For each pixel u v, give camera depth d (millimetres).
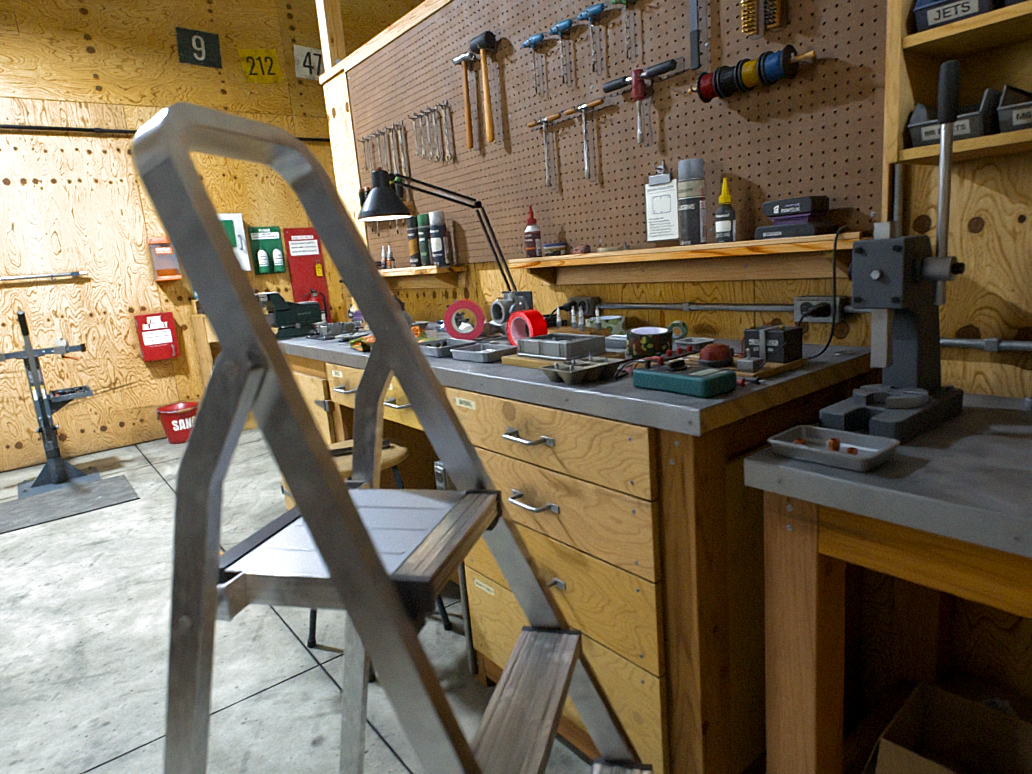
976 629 1344
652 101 1703
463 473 853
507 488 1469
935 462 919
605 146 1858
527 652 839
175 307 4938
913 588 1336
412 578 613
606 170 1872
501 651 1630
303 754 1589
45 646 2177
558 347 1438
